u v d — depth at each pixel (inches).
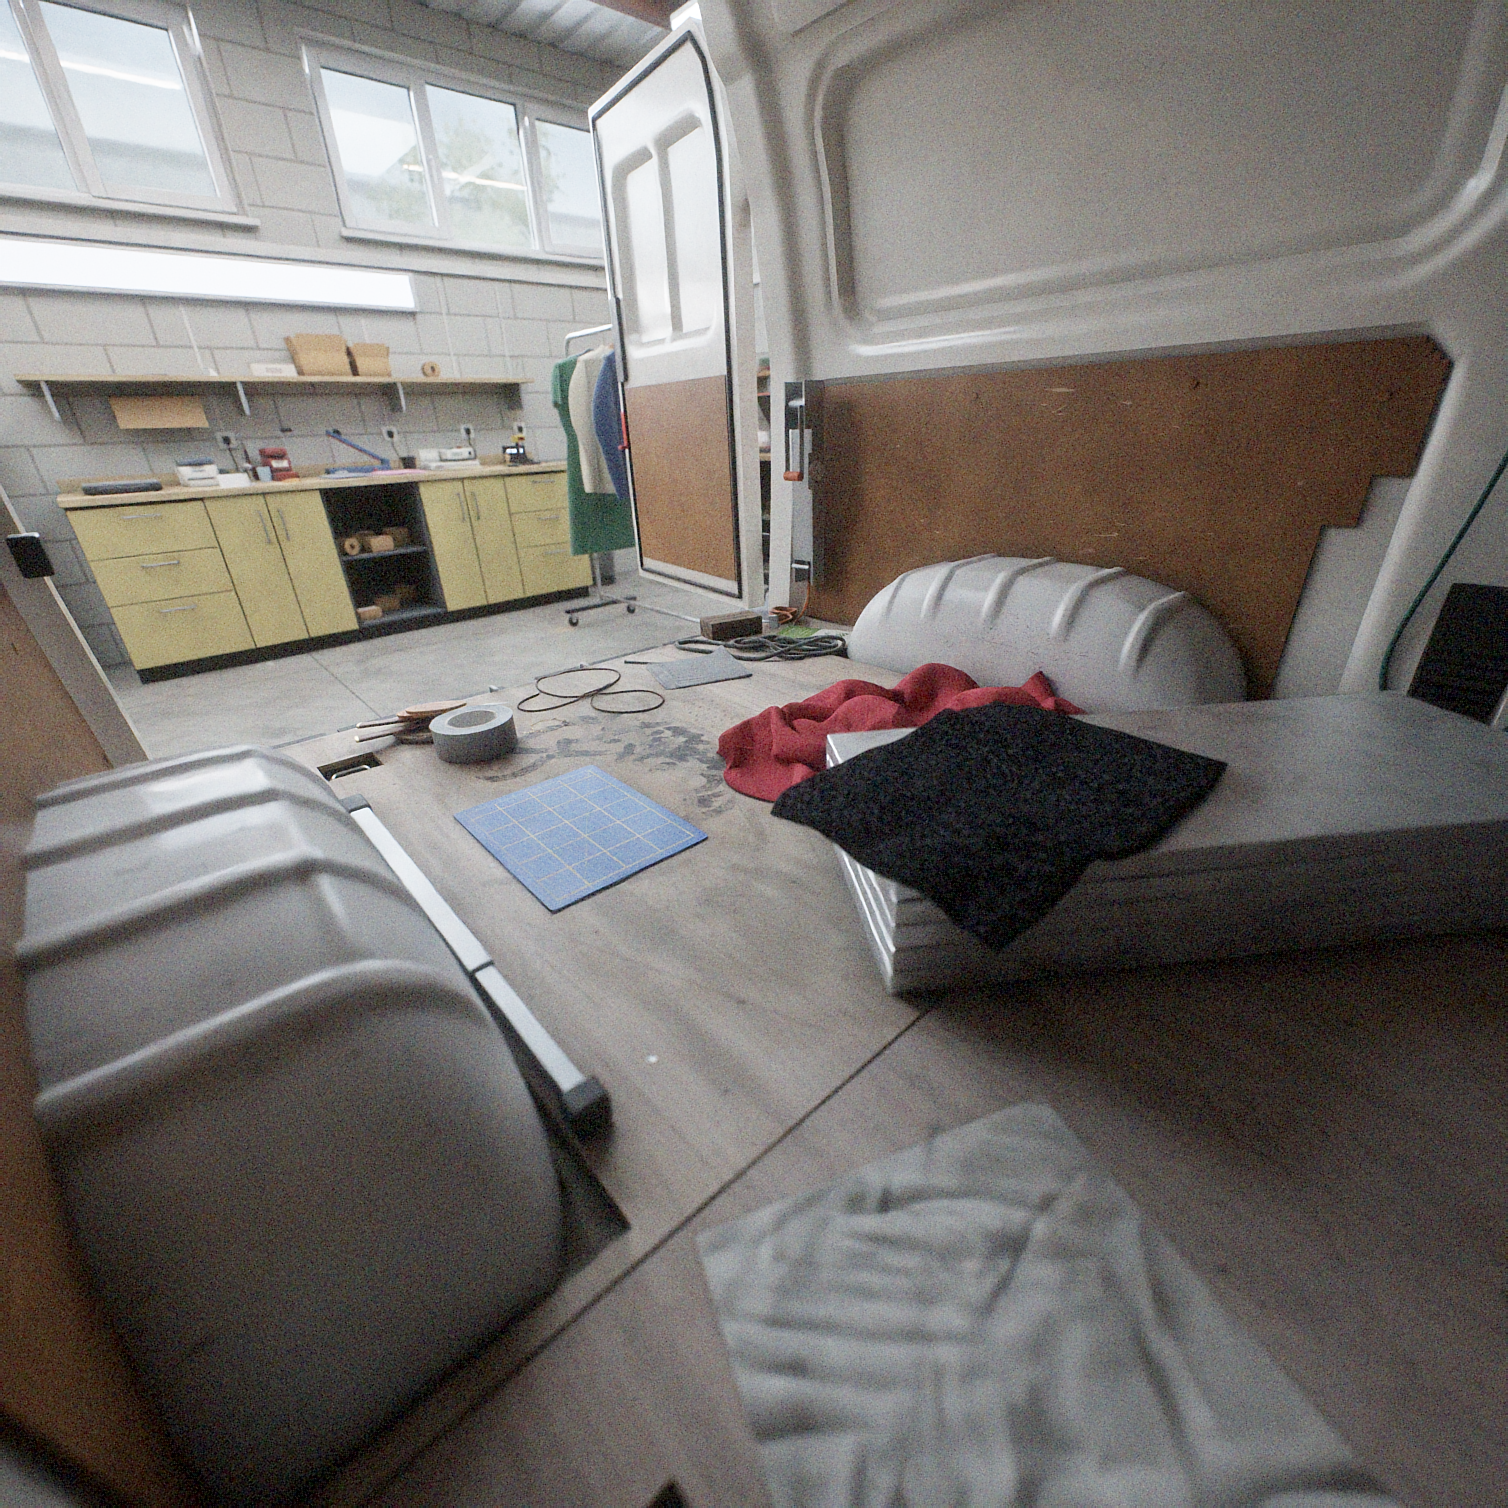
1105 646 44.92
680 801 38.78
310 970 16.77
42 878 18.89
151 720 122.64
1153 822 24.25
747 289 70.85
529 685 57.48
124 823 20.92
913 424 59.44
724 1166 19.61
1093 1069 22.05
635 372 90.64
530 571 184.99
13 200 126.81
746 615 68.66
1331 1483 13.40
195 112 139.90
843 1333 15.89
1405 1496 13.23
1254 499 43.41
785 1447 14.16
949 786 26.55
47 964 16.03
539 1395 15.10
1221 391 43.10
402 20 154.52
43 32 124.91
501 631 168.99
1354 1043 22.58
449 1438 14.51
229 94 140.61
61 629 37.96
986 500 56.51
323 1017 15.96
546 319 193.02
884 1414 14.57
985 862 22.36
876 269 58.52
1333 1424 14.20
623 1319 16.33
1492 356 34.45
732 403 75.44
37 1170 12.45
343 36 149.05
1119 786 26.38
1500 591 36.37
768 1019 24.38
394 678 139.03
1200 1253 17.15
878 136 53.29
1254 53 37.48
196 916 17.58
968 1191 18.68
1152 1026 23.49
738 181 66.79
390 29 153.70
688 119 69.06
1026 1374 15.09
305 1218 14.09
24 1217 11.42
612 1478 13.86
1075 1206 18.23
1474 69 32.57
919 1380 15.06
